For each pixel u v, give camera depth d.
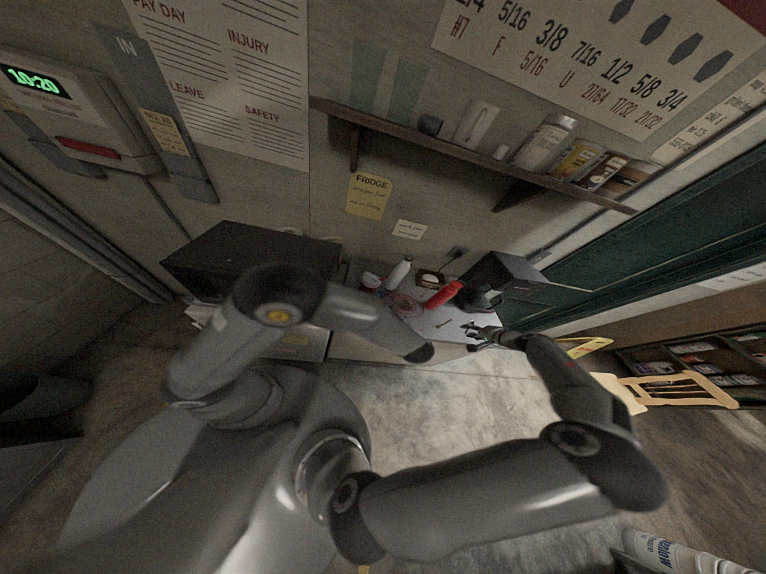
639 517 1.278
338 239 0.831
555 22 0.413
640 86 0.489
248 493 0.106
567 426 0.223
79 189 0.795
